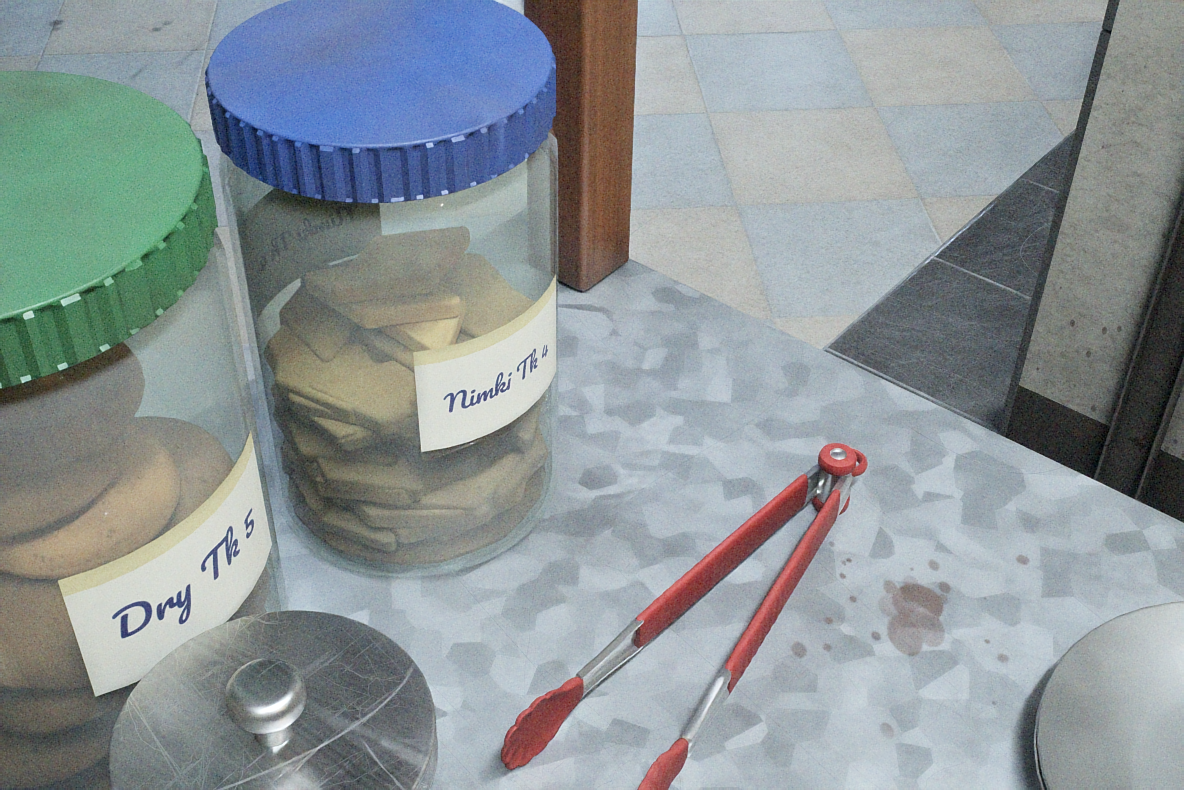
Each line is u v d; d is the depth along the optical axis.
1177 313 1.672
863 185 2.446
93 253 0.385
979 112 2.640
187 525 0.440
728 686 0.540
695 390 0.693
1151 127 1.585
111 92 0.451
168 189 0.409
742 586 0.597
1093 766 0.516
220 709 0.421
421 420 0.541
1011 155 2.526
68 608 0.427
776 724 0.545
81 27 2.857
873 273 2.252
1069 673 0.541
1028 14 2.948
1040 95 2.691
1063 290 1.761
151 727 0.416
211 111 0.500
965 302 2.197
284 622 0.446
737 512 0.630
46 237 0.390
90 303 0.379
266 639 0.441
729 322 0.734
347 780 0.403
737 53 2.804
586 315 0.737
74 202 0.404
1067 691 0.536
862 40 2.852
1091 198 1.675
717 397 0.689
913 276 2.247
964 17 2.934
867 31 2.882
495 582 0.598
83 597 0.427
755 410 0.682
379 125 0.477
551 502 0.634
